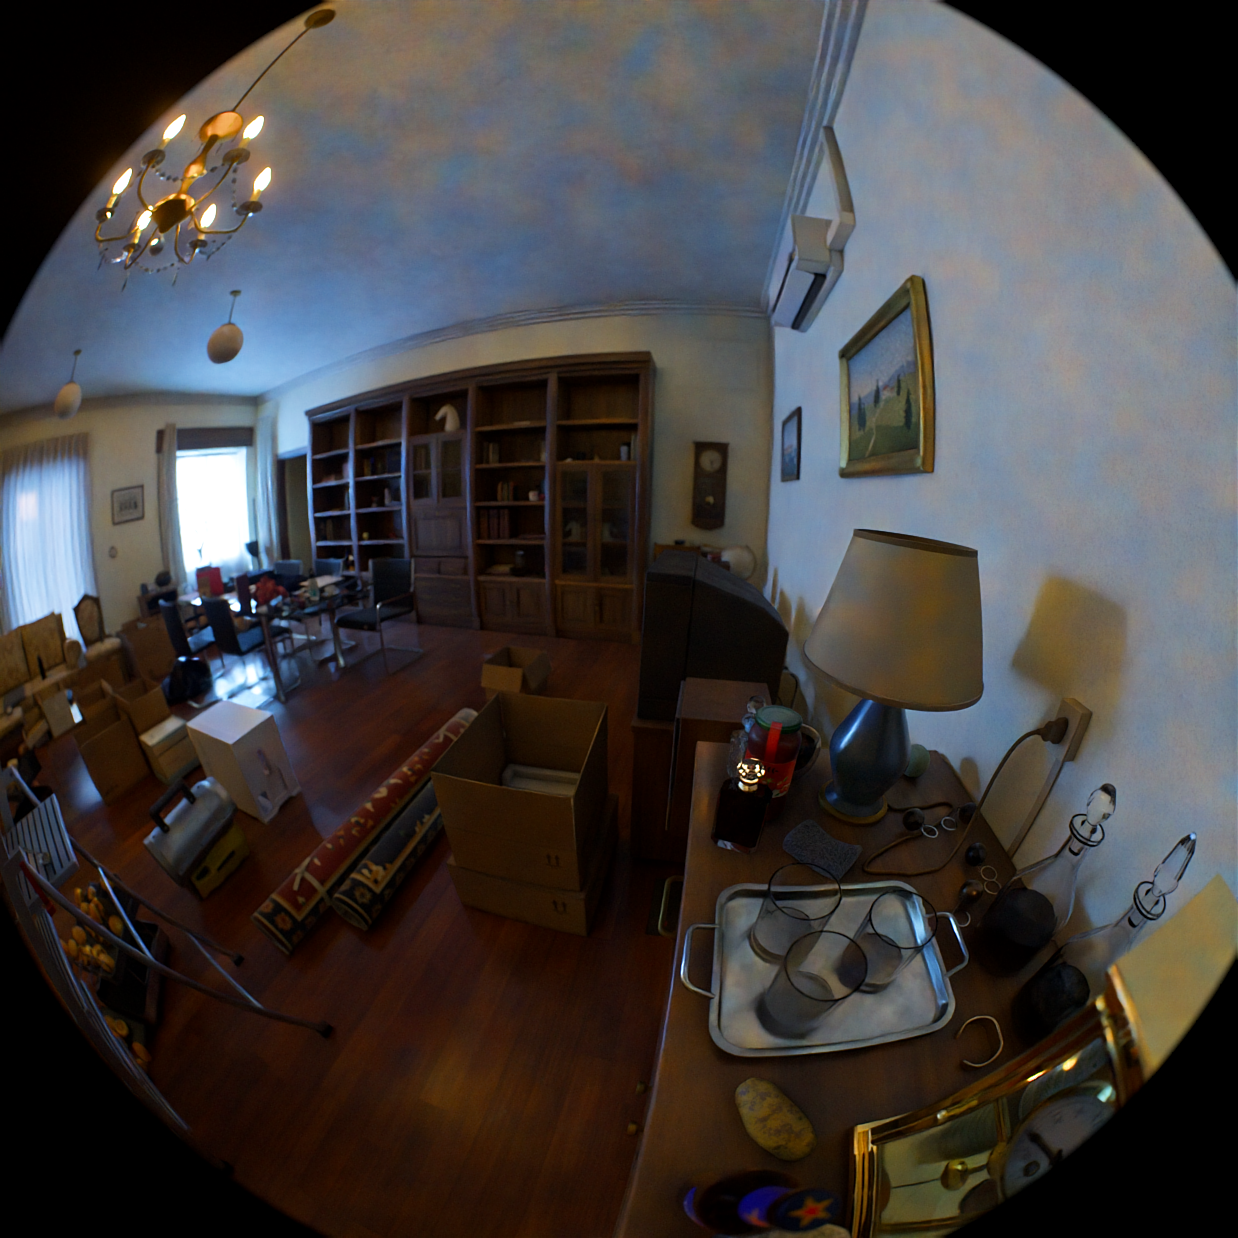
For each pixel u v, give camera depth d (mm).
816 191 1209
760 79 600
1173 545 178
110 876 304
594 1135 478
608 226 1963
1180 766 142
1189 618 157
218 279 1240
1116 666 278
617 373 3201
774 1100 169
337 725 2223
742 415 3446
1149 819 168
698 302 3100
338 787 1695
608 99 812
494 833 1060
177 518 3212
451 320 3340
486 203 1573
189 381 2543
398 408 3891
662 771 1318
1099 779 274
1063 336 289
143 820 949
